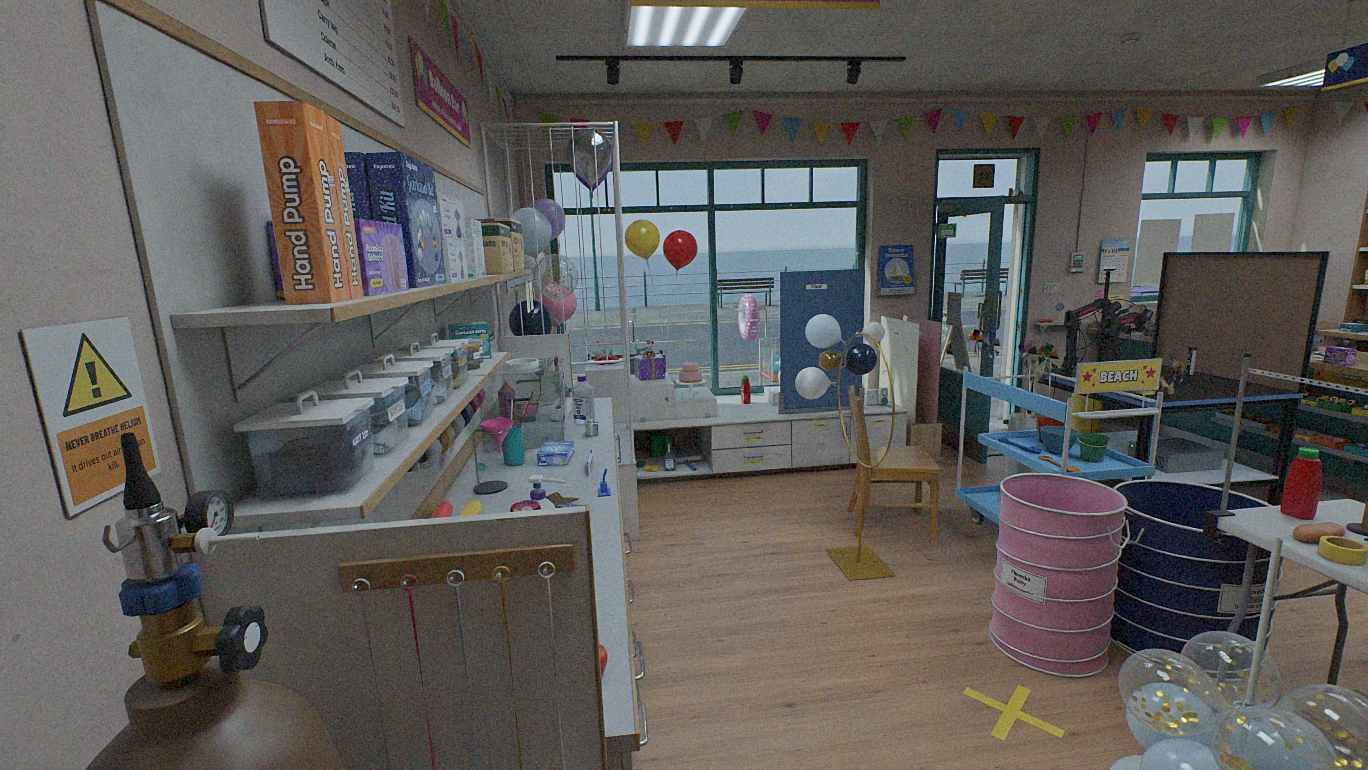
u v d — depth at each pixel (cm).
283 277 97.3
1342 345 414.3
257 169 110.4
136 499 52.9
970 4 328.6
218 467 94.6
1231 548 234.4
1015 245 581.9
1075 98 525.5
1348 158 533.3
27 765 63.1
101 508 74.1
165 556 54.0
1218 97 541.4
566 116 480.3
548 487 221.4
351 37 158.4
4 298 63.6
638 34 334.8
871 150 515.1
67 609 68.7
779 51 395.7
